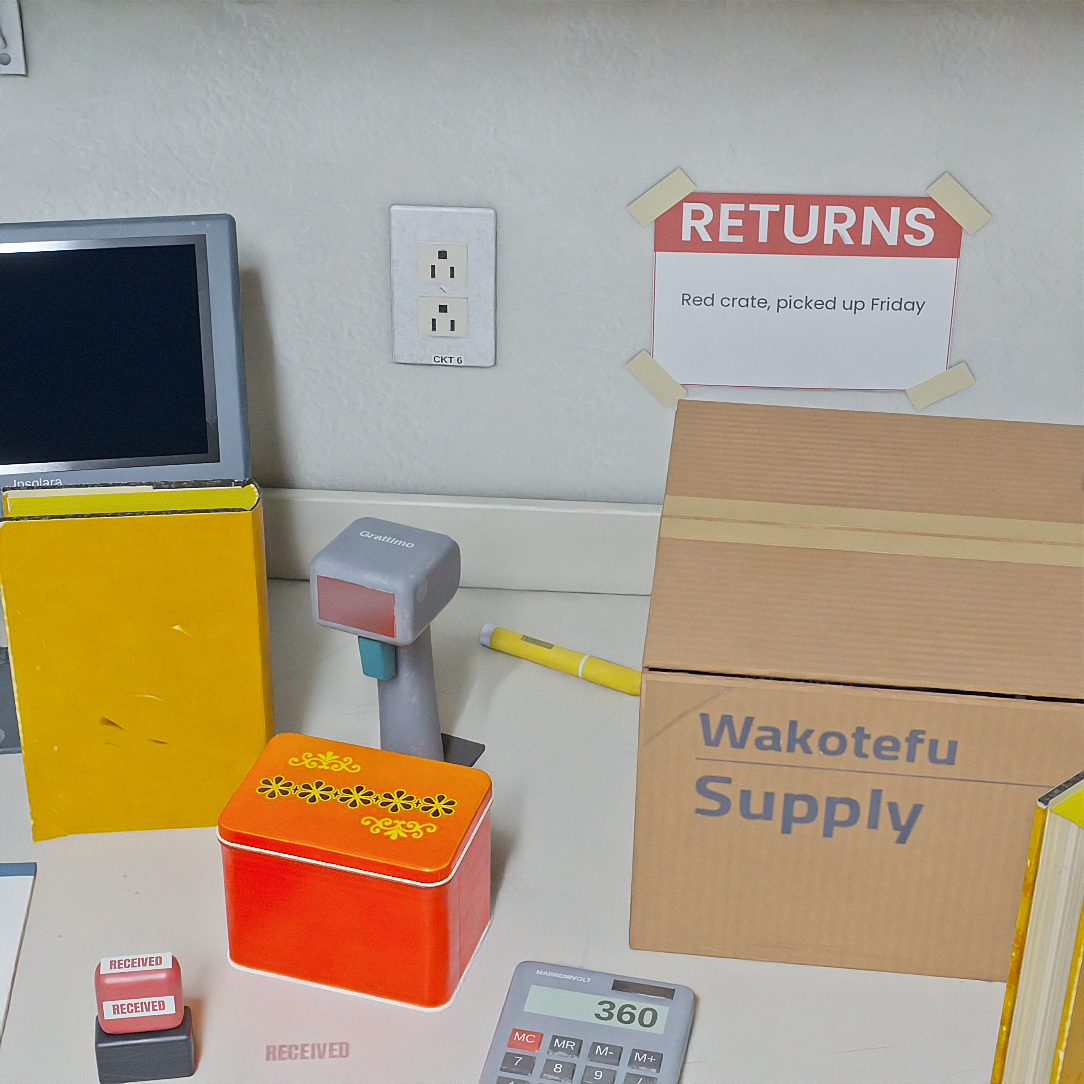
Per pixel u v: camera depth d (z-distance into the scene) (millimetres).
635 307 1466
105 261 1347
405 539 1259
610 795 1366
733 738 1157
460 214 1433
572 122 1402
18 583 1230
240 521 1224
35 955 1233
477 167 1422
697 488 1295
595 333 1477
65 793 1308
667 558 1227
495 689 1463
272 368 1507
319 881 1174
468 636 1518
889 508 1278
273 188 1438
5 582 1229
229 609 1253
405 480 1546
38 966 1225
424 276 1455
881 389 1482
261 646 1271
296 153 1425
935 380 1476
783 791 1172
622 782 1377
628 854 1316
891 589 1202
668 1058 1146
